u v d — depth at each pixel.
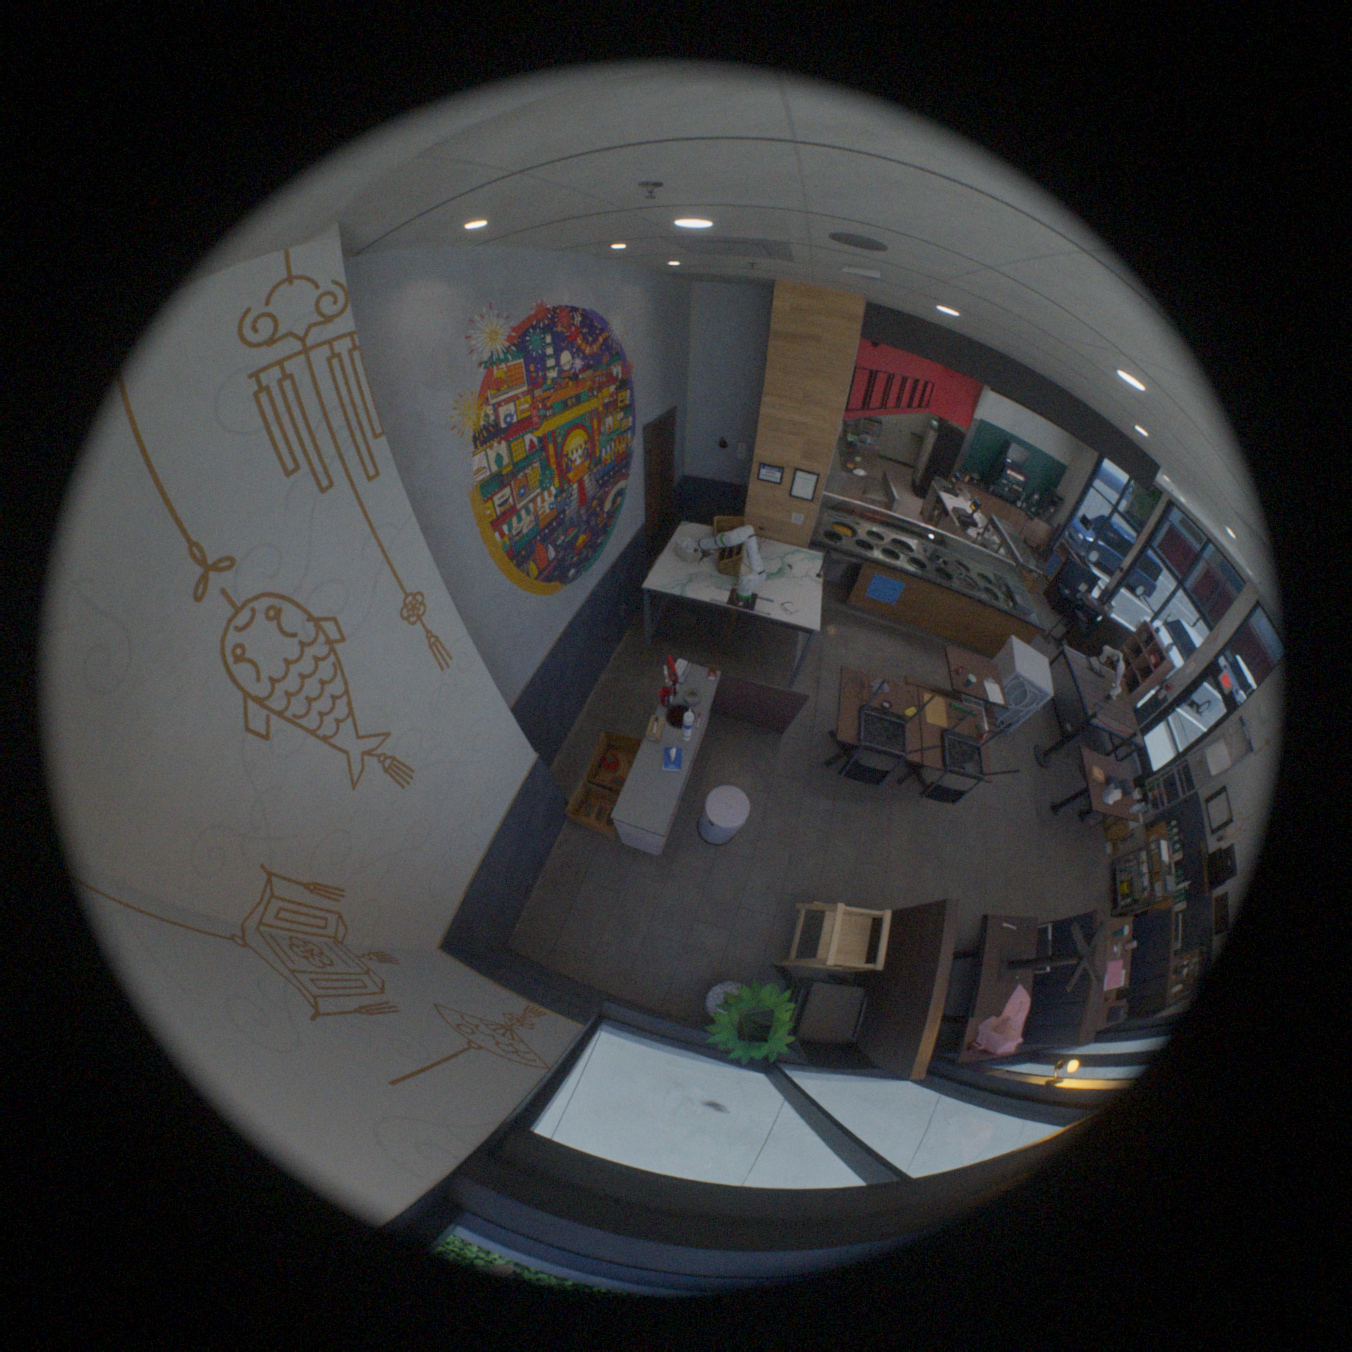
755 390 3.517
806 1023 1.517
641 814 2.240
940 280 0.755
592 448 2.396
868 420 6.610
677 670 2.604
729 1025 1.334
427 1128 0.289
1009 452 5.573
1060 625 4.809
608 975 2.262
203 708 0.445
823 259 1.055
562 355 1.668
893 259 0.736
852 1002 1.564
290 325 0.318
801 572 3.650
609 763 3.208
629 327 2.129
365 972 0.800
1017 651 3.116
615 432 2.611
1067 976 1.205
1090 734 3.364
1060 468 5.220
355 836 0.971
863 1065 1.112
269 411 0.399
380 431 0.710
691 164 0.329
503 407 1.475
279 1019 0.312
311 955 0.655
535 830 2.457
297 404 0.455
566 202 0.533
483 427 1.421
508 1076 0.646
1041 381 1.674
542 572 2.362
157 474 0.210
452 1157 0.238
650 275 1.999
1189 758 1.732
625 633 4.317
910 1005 1.401
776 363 2.577
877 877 2.663
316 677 0.767
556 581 2.569
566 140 0.202
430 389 1.058
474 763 1.623
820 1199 0.258
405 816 1.218
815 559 3.808
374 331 0.702
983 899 2.386
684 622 4.434
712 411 3.888
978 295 0.708
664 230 0.905
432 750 1.321
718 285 2.635
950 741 2.581
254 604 0.543
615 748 3.438
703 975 2.270
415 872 1.305
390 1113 0.275
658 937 2.455
